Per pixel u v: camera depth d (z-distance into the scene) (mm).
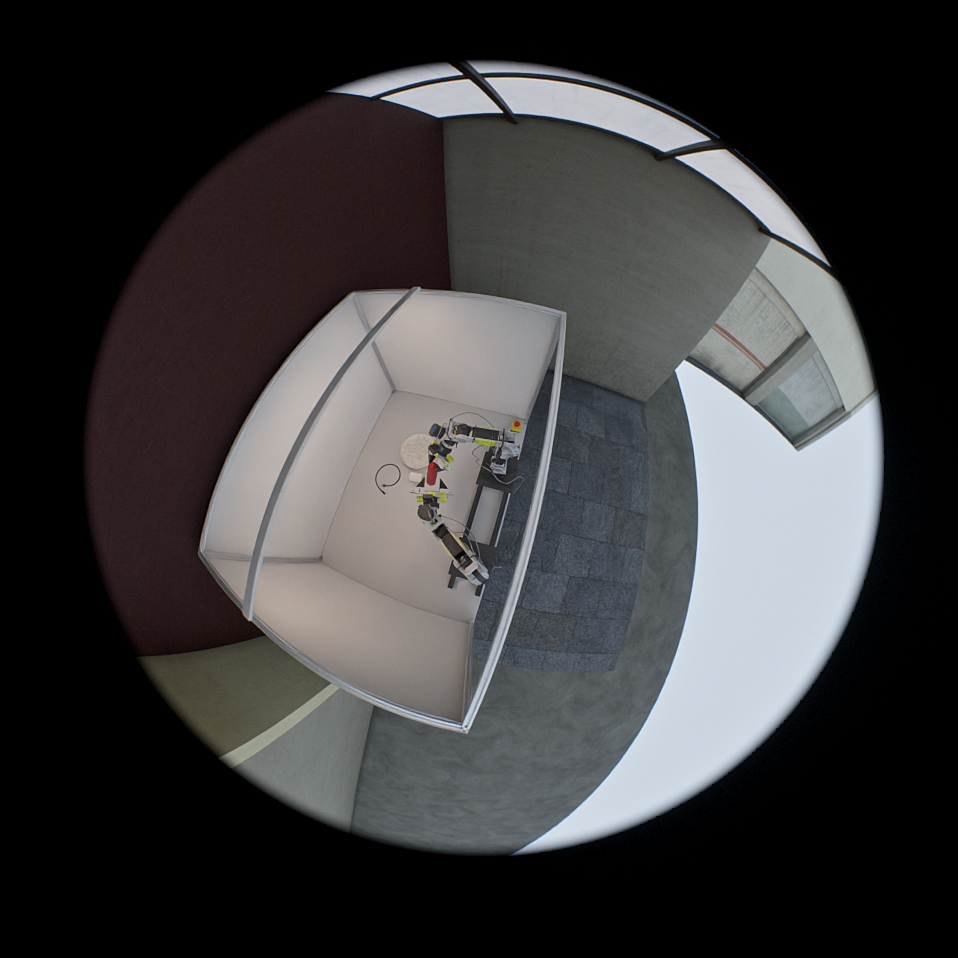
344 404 1162
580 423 2549
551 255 1477
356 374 1180
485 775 851
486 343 1059
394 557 1222
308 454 971
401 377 1507
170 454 270
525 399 1389
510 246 1497
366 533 1267
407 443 1493
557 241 1330
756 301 1429
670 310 1453
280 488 461
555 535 2065
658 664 1420
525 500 2193
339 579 1044
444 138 526
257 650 518
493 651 364
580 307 1888
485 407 1596
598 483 2272
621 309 1717
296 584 704
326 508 1201
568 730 1167
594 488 2250
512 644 1655
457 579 1190
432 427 993
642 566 1921
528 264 1630
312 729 366
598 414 2612
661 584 1825
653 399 2786
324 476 1136
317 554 1148
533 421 2535
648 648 1533
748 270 579
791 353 1410
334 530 1258
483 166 789
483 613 1776
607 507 2172
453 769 897
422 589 1158
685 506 2170
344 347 997
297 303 633
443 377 1403
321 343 831
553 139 444
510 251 1547
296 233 413
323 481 1134
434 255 1477
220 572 386
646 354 2052
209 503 454
